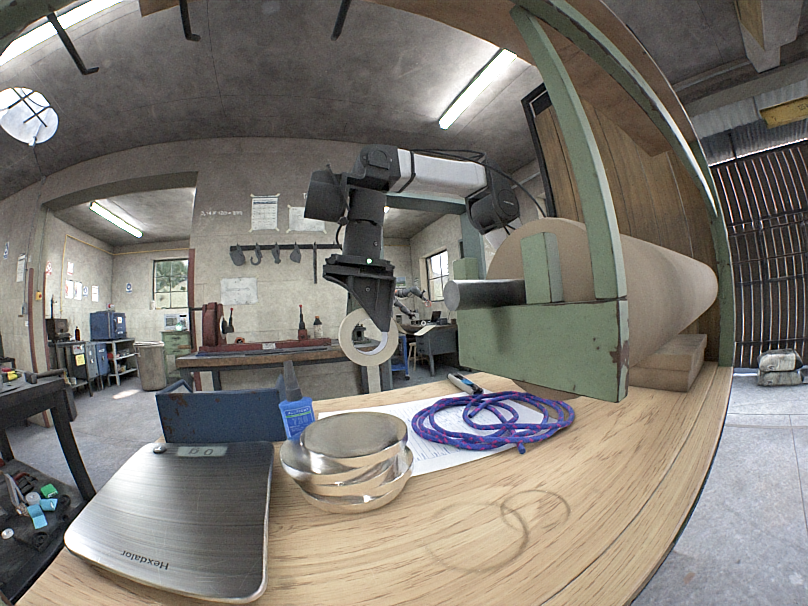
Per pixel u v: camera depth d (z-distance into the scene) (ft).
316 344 5.417
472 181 1.504
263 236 6.295
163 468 0.532
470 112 6.226
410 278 19.304
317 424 0.793
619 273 0.202
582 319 0.233
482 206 1.611
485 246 8.943
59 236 5.717
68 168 3.451
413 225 16.512
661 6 1.287
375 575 0.352
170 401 0.803
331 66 4.359
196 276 5.561
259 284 6.190
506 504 0.543
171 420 0.793
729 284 0.877
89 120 2.648
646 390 1.018
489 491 0.612
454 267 0.449
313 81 4.710
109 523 0.195
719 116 3.958
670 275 0.374
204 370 3.855
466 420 1.078
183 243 13.534
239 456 0.715
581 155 0.215
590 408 1.011
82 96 1.802
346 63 4.339
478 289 0.329
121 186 4.868
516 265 0.438
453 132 7.179
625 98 0.824
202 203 5.679
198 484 0.513
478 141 7.650
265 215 6.335
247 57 3.554
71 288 7.050
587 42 0.245
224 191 5.923
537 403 1.144
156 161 5.088
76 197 4.028
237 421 0.909
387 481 0.615
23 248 2.411
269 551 0.385
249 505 0.479
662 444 0.563
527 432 0.852
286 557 0.377
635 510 0.362
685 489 0.325
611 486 0.487
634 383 1.113
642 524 0.307
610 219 0.204
